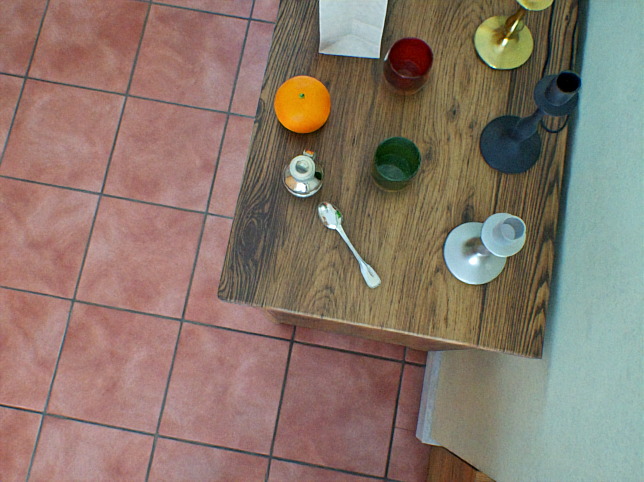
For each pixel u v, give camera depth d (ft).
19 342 5.614
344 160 2.949
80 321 5.655
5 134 5.997
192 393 5.537
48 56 6.158
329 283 2.834
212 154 5.971
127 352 5.604
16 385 5.541
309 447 5.455
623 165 2.451
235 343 5.625
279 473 5.412
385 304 2.817
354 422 5.499
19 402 5.512
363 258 2.858
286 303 2.816
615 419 2.155
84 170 5.933
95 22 6.232
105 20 6.237
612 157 2.567
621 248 2.341
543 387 2.861
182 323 5.663
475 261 2.793
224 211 5.863
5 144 5.982
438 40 3.072
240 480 5.397
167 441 5.456
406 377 5.576
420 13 3.100
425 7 3.107
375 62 3.047
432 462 5.290
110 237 5.808
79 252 5.778
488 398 3.683
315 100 2.756
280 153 2.954
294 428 5.486
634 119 2.428
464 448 4.008
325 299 2.820
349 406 5.525
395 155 2.955
